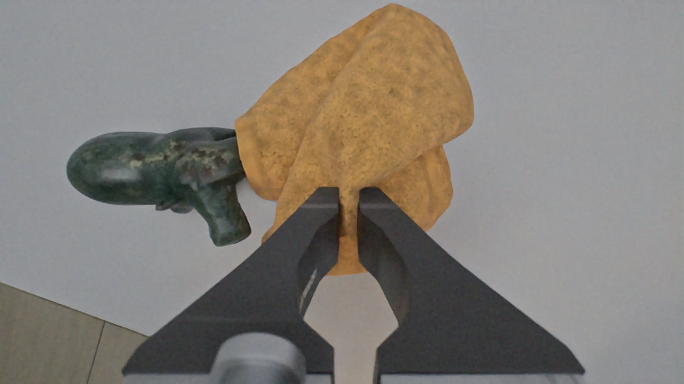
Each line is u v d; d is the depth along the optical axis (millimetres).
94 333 1105
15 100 228
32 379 1138
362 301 243
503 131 222
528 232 232
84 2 217
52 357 1123
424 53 165
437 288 74
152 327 250
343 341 248
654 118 218
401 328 64
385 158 118
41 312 1099
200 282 244
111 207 237
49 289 248
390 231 95
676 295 236
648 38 211
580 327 241
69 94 226
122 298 247
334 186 131
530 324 65
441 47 182
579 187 226
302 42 217
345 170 118
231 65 220
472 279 77
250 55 219
